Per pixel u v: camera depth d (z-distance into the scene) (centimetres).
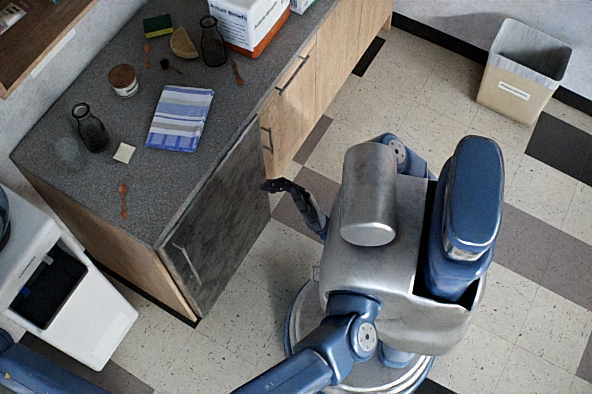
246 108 186.1
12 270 153.5
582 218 262.9
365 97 298.0
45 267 187.2
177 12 207.0
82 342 208.9
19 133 182.2
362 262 134.0
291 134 247.2
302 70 222.7
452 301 135.7
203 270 213.8
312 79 238.5
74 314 194.5
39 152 181.2
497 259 255.4
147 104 188.2
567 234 259.5
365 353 133.7
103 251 226.2
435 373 233.4
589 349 234.1
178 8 207.9
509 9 267.5
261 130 213.3
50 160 179.7
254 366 237.5
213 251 214.2
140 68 195.4
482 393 228.5
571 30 255.7
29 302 181.4
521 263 254.0
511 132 286.1
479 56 303.6
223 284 244.2
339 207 144.2
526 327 240.4
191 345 242.2
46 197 200.5
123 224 168.6
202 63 195.3
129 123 185.0
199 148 179.7
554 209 265.7
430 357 216.9
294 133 250.3
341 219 122.8
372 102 296.4
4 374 100.1
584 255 254.3
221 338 243.4
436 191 127.4
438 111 292.9
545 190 270.5
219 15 182.9
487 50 297.4
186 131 180.8
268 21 188.4
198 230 191.6
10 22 136.3
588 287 247.1
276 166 249.0
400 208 139.5
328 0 207.3
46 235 160.1
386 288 133.1
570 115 290.1
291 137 249.1
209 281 225.8
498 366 233.3
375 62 308.5
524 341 237.6
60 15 137.0
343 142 285.9
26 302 181.4
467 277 118.2
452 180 115.9
